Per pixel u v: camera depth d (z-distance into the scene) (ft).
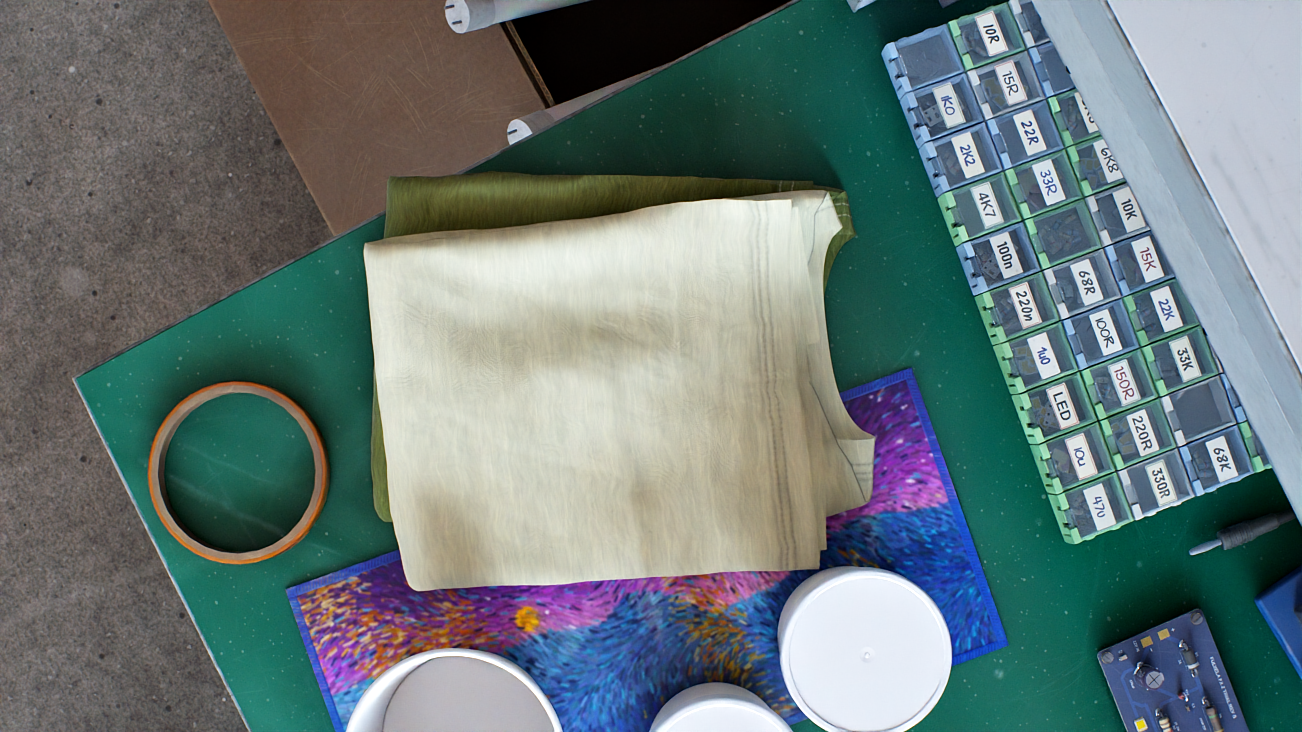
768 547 2.809
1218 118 1.790
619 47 5.520
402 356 2.759
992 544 2.872
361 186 4.614
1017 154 2.884
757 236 2.802
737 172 2.891
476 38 4.450
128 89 5.531
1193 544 2.873
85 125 5.527
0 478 5.489
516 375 2.774
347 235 2.886
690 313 2.813
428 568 2.803
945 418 2.879
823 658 2.586
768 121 2.894
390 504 2.809
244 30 4.647
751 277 2.822
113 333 5.505
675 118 2.894
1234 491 2.876
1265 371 1.867
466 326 2.789
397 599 2.861
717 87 2.896
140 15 5.539
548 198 2.822
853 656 2.586
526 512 2.807
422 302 2.769
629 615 2.861
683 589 2.863
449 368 2.769
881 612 2.588
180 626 5.475
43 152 5.524
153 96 5.531
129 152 5.524
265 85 4.651
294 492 2.872
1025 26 2.839
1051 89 2.827
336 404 2.876
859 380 2.880
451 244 2.784
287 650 2.863
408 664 2.621
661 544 2.805
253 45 4.645
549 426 2.783
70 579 5.479
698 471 2.804
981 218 2.818
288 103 4.640
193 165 5.524
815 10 2.900
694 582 2.864
